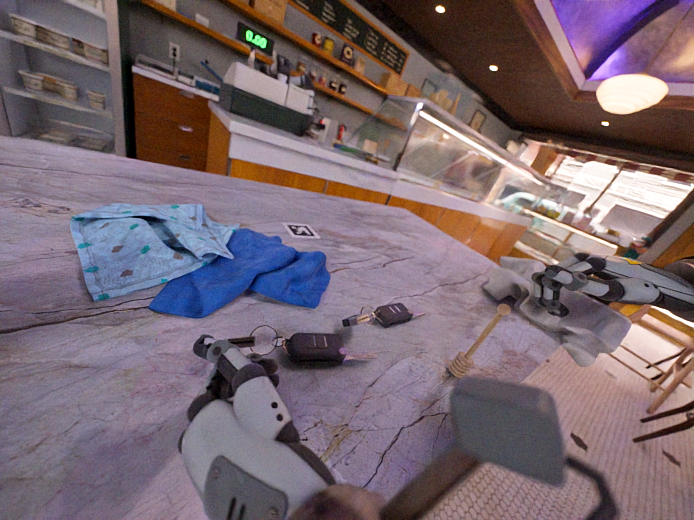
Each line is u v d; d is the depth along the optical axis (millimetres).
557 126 4225
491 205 2144
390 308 348
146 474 142
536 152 4749
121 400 167
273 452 104
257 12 2058
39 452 135
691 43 2367
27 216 288
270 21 2130
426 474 75
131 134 2092
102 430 151
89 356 184
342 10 2539
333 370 245
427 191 1524
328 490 91
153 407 170
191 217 373
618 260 225
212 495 99
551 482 57
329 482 100
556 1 2195
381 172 1234
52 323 195
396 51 3045
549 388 1605
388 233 713
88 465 137
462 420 70
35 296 209
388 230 740
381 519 80
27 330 185
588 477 56
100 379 174
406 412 232
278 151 942
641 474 1247
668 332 1739
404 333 335
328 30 2573
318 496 89
